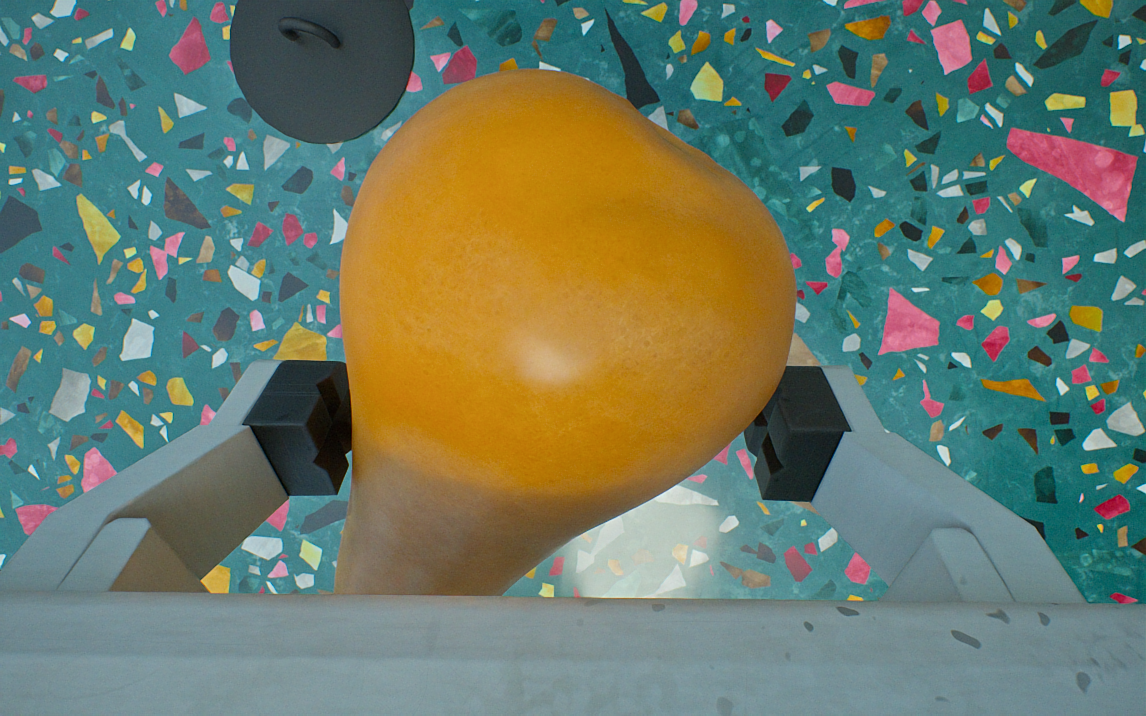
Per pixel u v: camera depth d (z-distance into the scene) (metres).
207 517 0.082
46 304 0.372
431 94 0.345
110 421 0.377
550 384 0.059
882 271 0.340
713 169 0.075
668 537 0.363
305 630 0.052
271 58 0.344
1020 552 0.067
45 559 0.066
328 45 0.340
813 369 0.094
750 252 0.067
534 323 0.058
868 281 0.341
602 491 0.071
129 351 0.372
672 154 0.068
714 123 0.338
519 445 0.064
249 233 0.360
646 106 0.339
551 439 0.063
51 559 0.066
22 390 0.379
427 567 0.089
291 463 0.090
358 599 0.056
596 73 0.339
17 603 0.055
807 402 0.088
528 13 0.338
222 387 0.371
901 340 0.343
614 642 0.051
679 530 0.362
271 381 0.091
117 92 0.356
